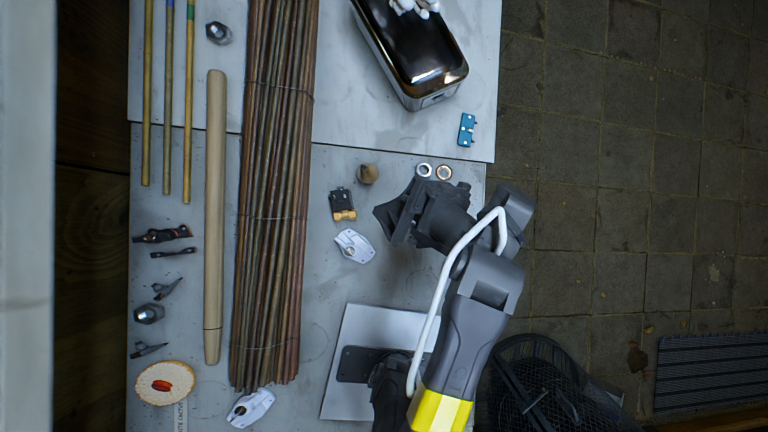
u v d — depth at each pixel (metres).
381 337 0.710
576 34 1.871
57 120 0.458
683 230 2.187
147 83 0.570
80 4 0.483
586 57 1.898
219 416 0.635
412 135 0.722
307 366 0.680
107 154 0.536
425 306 0.753
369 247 0.702
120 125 0.558
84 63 0.492
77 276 0.495
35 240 0.123
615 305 2.035
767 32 2.363
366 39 0.665
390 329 0.715
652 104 2.063
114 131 0.547
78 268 0.496
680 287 2.198
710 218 2.259
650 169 2.078
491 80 0.775
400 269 0.731
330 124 0.670
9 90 0.114
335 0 0.664
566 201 1.894
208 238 0.597
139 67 0.572
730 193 2.310
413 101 0.632
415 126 0.724
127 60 0.567
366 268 0.709
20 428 0.121
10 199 0.115
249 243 0.564
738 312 2.386
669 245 2.154
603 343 2.018
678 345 2.184
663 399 2.167
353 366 0.685
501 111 1.748
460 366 0.350
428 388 0.338
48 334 0.129
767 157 2.416
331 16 0.663
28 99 0.119
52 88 0.127
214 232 0.599
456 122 0.752
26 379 0.122
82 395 0.511
